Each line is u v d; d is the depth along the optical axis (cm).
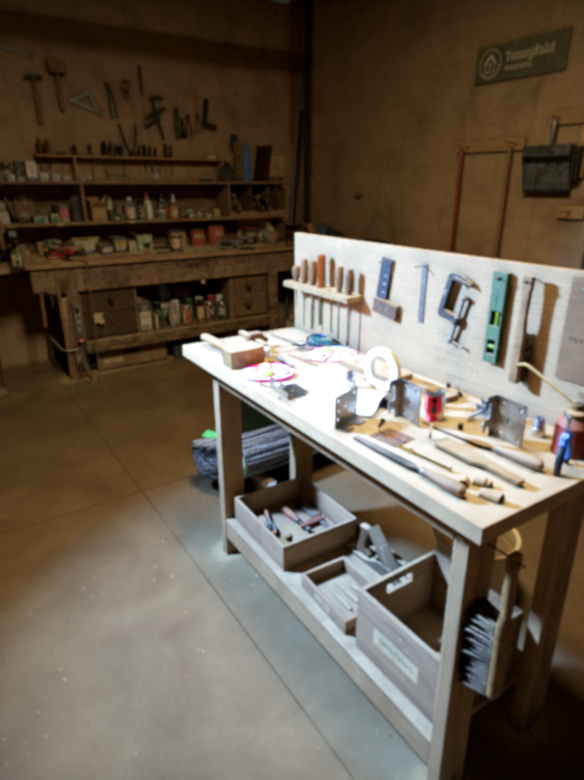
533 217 339.9
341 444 121.9
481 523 93.1
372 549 193.7
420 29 382.8
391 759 142.9
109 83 420.5
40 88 397.7
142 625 185.2
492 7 336.1
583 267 318.5
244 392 158.4
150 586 202.7
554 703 158.3
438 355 156.2
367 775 139.2
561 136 316.3
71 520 242.0
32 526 238.0
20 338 440.0
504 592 104.5
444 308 148.7
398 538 229.5
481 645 111.1
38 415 349.3
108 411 355.2
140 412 353.7
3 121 391.6
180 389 392.5
